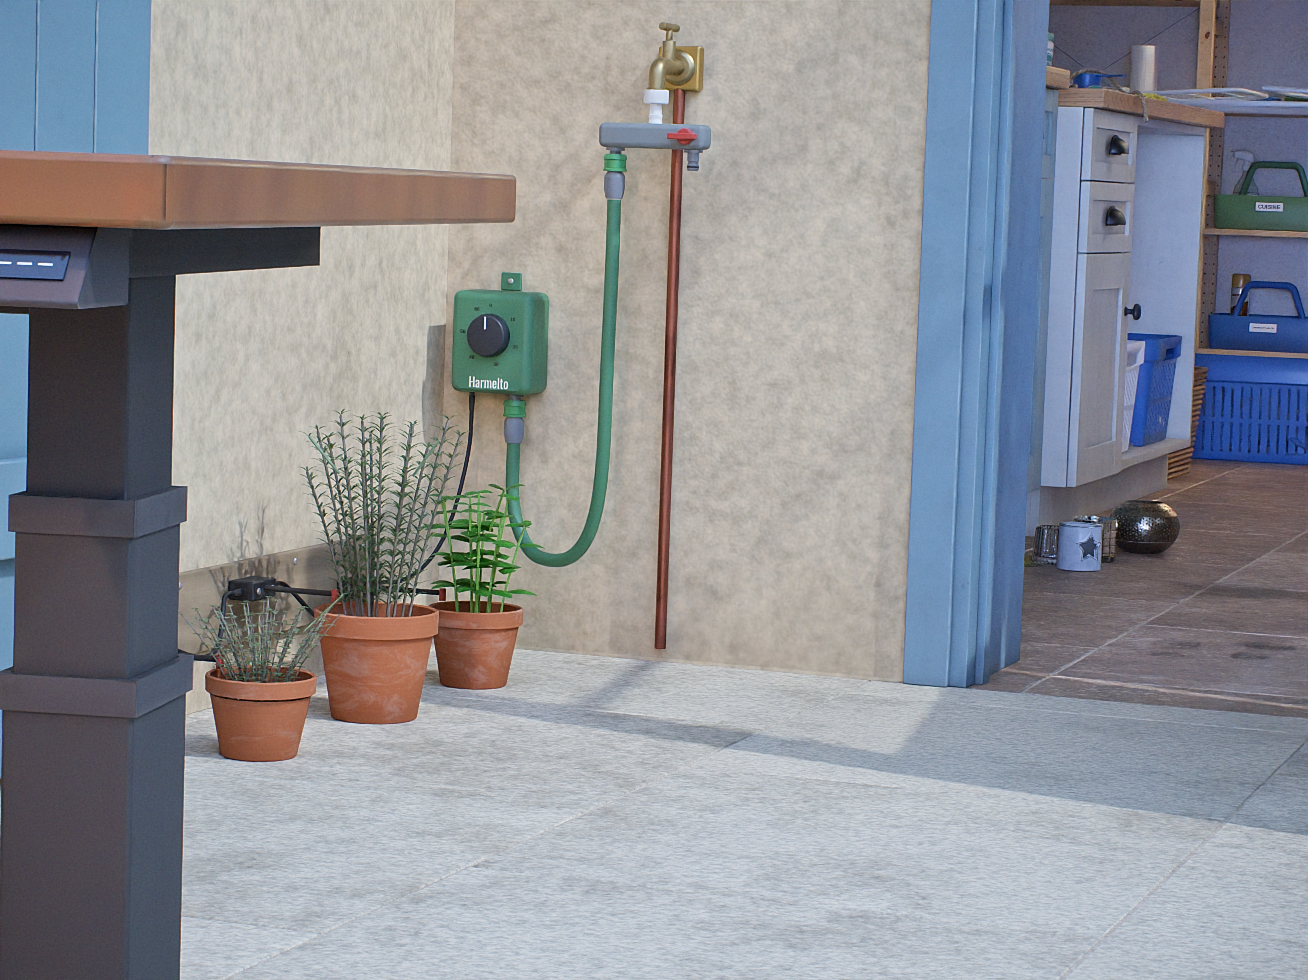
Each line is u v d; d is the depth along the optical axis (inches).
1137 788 139.82
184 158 43.66
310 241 64.27
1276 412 324.09
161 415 56.23
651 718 153.97
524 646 175.54
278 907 111.22
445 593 162.66
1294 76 407.21
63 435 54.59
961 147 164.44
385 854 120.63
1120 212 249.03
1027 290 174.10
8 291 43.19
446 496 159.54
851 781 139.14
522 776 137.61
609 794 134.19
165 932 57.01
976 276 165.15
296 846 121.52
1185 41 411.69
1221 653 183.58
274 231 61.60
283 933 107.41
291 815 127.42
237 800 130.11
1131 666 177.11
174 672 56.53
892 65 165.87
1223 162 411.15
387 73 166.68
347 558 164.62
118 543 54.46
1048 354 243.60
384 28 165.99
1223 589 214.82
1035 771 143.15
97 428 54.48
